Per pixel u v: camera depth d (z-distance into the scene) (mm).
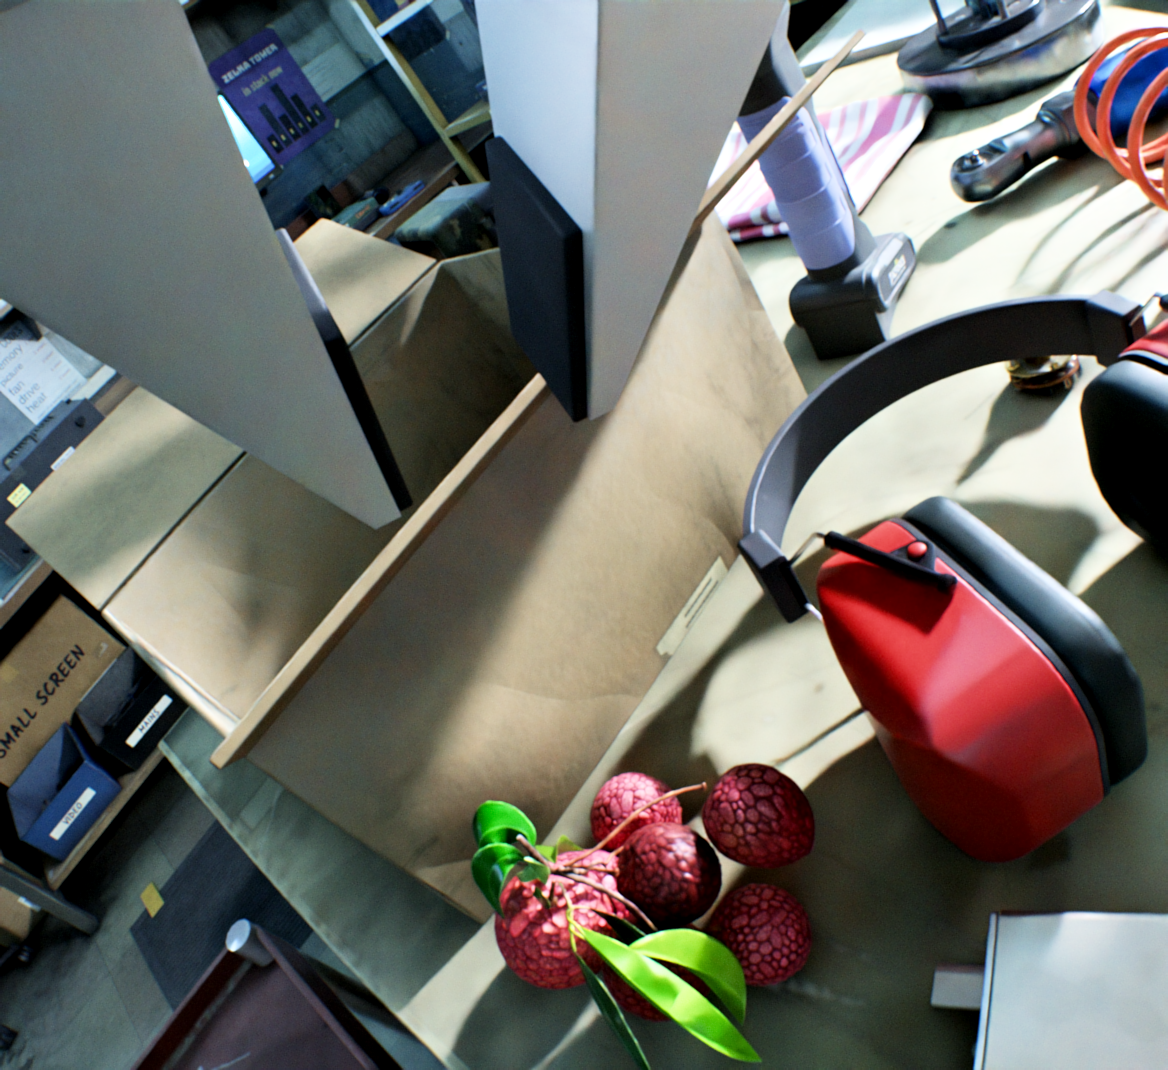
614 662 340
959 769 189
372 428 85
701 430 356
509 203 85
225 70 2565
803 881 262
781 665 329
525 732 314
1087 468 311
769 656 335
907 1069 205
